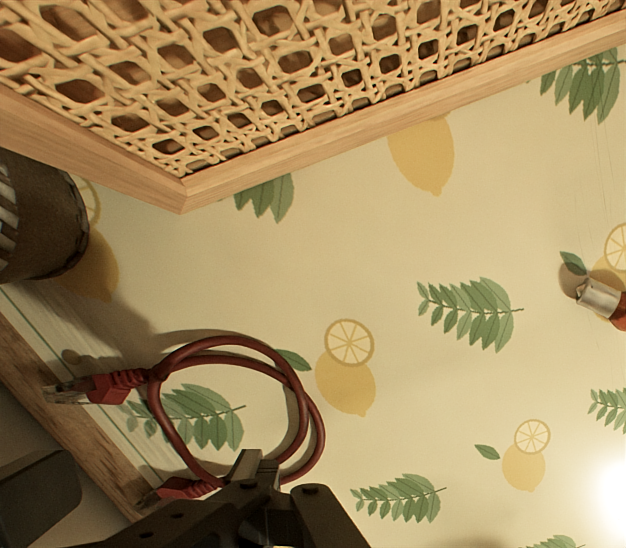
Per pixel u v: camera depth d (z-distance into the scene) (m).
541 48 0.157
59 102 0.098
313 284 0.188
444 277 0.198
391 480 0.238
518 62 0.158
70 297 0.170
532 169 0.188
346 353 0.203
